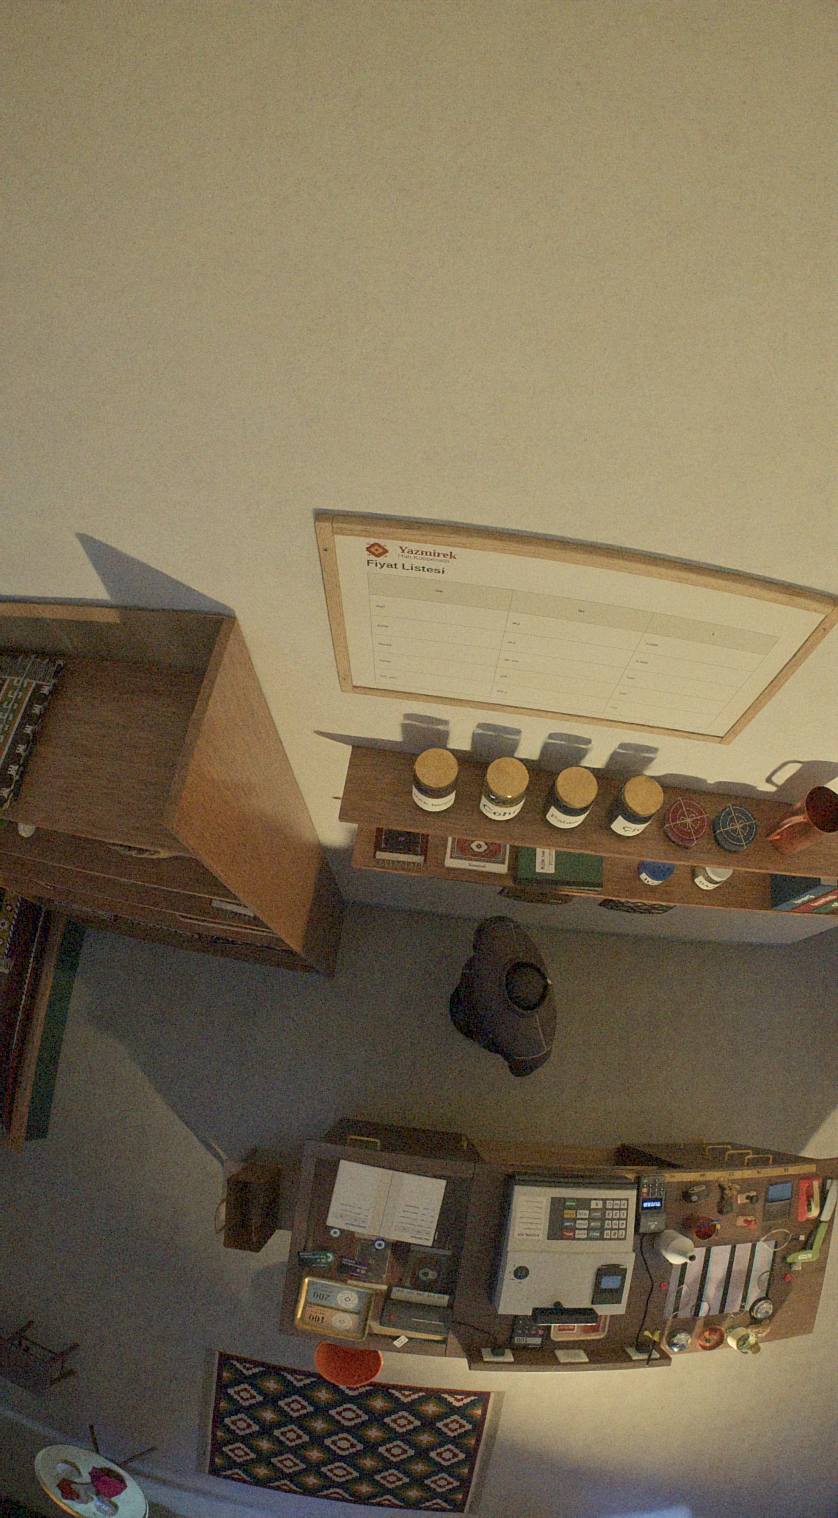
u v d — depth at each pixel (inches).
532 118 13.20
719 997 106.78
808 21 7.66
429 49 11.33
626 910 82.57
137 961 107.02
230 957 102.95
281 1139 95.88
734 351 19.59
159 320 21.16
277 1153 94.84
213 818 40.11
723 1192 62.39
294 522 31.85
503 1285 53.50
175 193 16.06
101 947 107.62
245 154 14.85
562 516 29.21
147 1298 81.65
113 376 23.71
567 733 48.23
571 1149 92.89
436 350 22.03
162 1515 58.79
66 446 27.51
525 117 13.20
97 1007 103.15
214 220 17.20
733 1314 55.99
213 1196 90.96
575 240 17.02
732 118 11.65
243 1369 77.05
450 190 15.94
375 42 11.17
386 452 27.11
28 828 52.31
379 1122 97.77
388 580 34.53
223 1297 83.14
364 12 10.18
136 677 45.13
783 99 10.47
